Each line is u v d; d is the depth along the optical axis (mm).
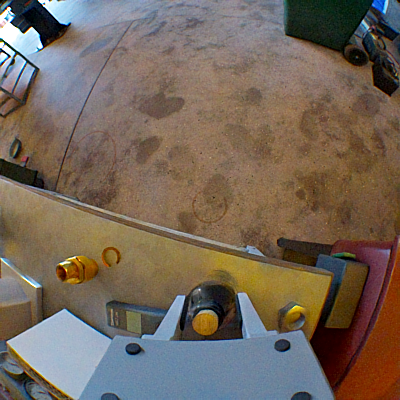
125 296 235
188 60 1262
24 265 269
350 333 203
